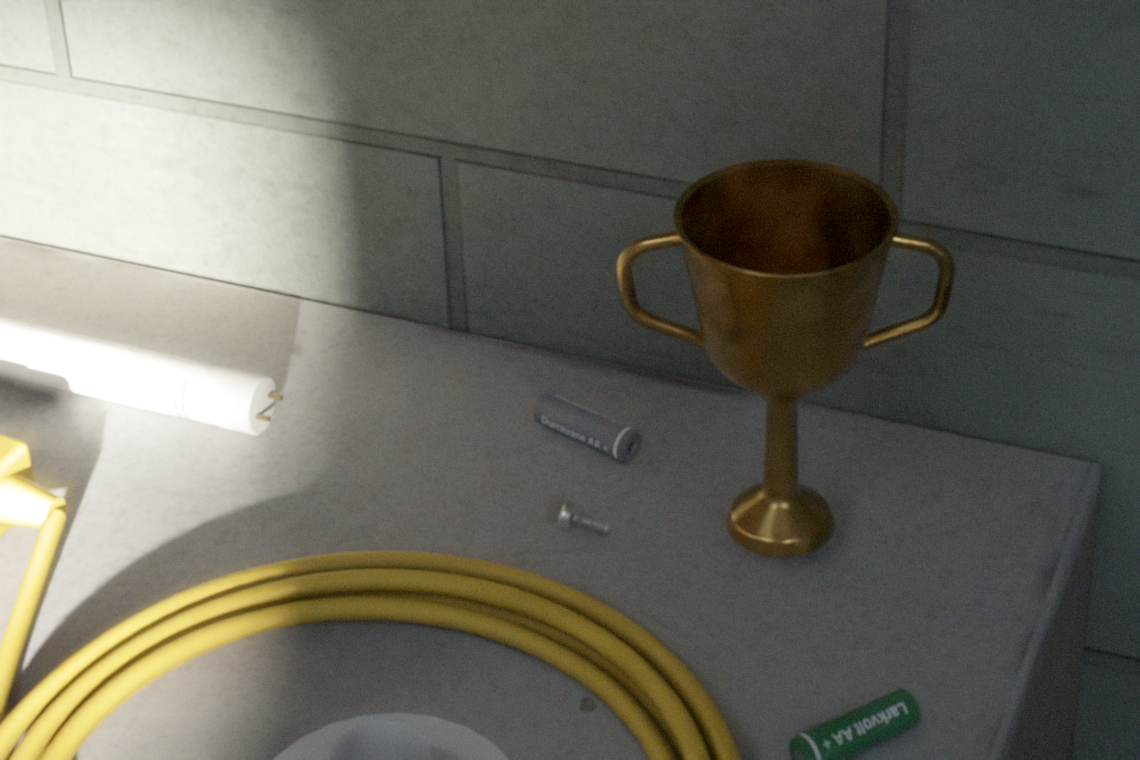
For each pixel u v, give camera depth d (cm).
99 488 104.2
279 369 111.1
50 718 89.6
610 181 105.2
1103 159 94.5
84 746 90.6
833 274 86.5
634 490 101.7
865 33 96.3
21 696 93.2
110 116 116.0
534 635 92.7
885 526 98.6
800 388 90.3
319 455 105.2
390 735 57.4
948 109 96.4
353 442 105.9
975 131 96.3
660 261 106.2
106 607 97.4
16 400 110.3
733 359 90.3
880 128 98.1
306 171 112.4
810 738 86.4
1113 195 95.1
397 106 108.2
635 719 88.7
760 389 90.8
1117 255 96.4
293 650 94.5
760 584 96.0
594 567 97.6
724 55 99.6
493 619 93.6
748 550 97.9
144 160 116.5
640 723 88.5
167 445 106.6
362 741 57.4
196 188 115.9
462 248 110.7
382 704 91.5
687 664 92.3
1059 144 95.0
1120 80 92.6
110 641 93.2
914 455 102.5
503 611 94.4
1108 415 100.3
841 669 91.5
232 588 95.7
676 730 87.1
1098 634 106.1
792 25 97.5
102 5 112.7
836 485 101.1
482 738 59.0
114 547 100.7
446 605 94.4
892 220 89.2
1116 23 91.5
